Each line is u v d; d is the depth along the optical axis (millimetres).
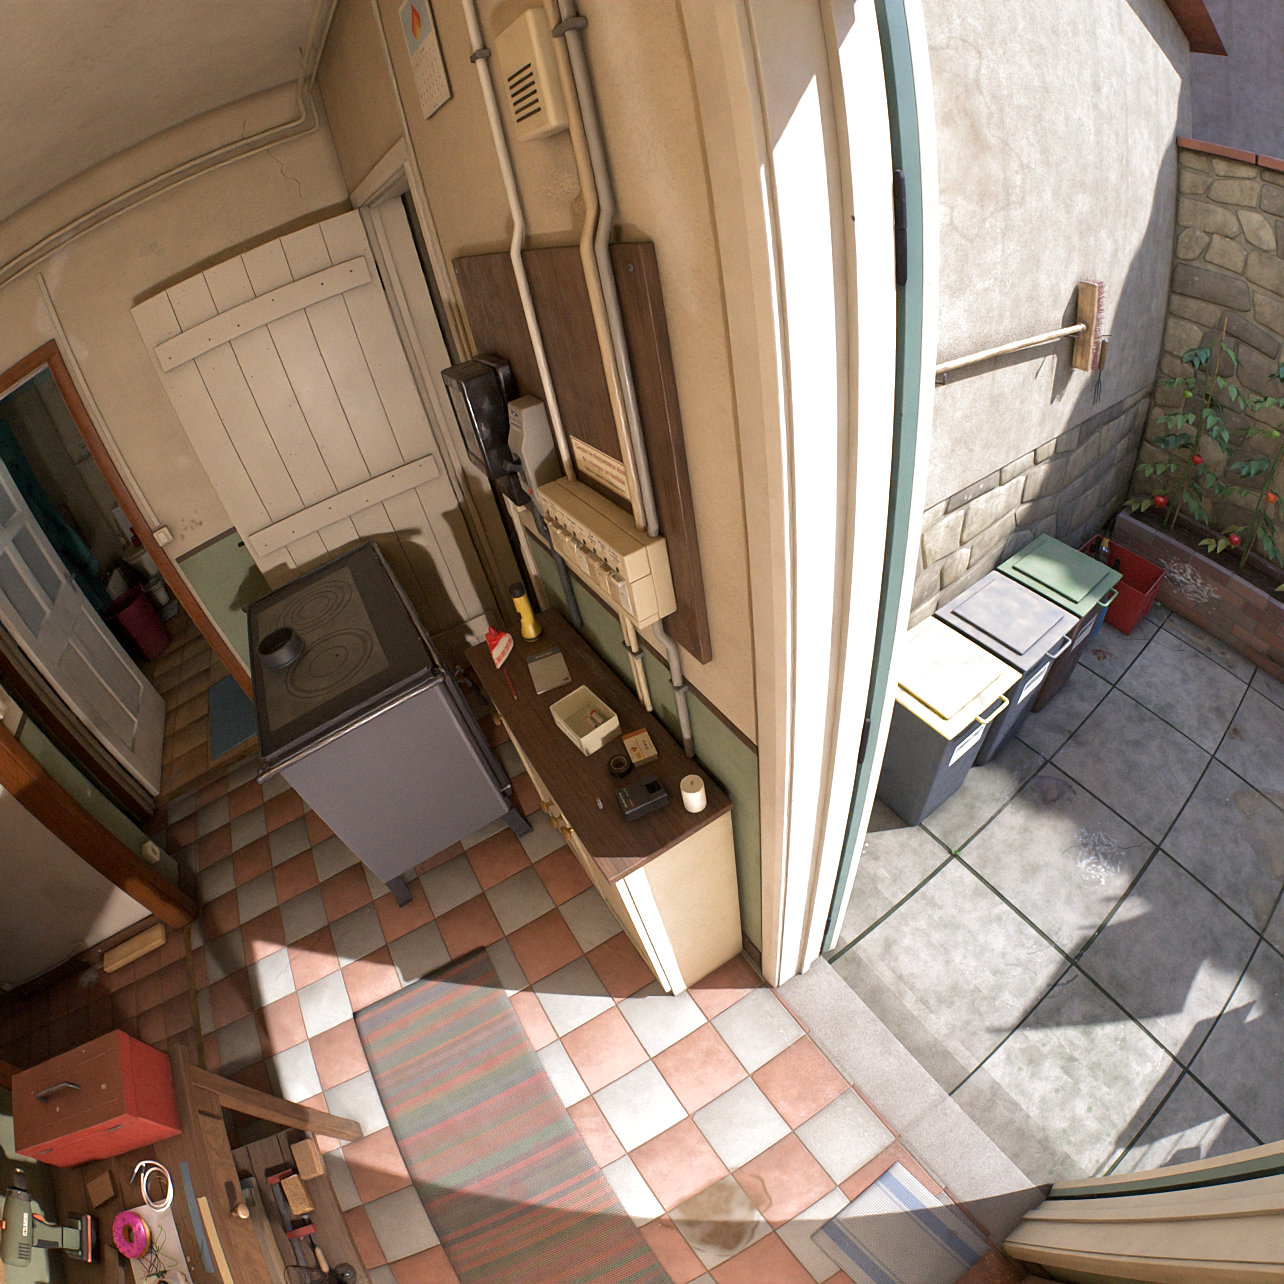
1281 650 1848
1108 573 1842
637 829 1133
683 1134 1343
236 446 1864
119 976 1824
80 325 1406
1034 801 1868
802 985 1600
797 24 307
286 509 2085
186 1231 610
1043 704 2110
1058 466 1987
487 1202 1237
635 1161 1303
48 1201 566
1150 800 1738
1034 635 1684
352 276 1728
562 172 609
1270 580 1976
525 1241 1147
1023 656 1647
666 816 1144
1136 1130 1008
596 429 862
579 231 653
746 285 458
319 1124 1235
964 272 1204
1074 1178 983
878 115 383
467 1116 1433
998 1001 1426
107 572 4033
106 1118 649
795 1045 1477
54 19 367
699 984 1664
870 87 364
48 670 1992
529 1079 1506
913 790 1793
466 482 2412
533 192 690
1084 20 880
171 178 1321
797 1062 1440
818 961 1645
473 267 966
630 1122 1387
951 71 860
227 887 2137
